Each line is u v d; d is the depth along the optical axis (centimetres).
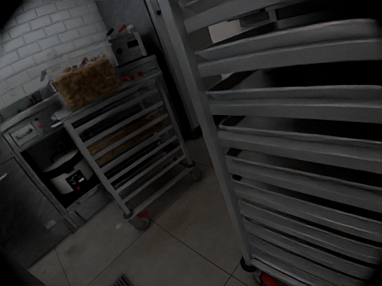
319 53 22.6
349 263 40.3
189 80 37.2
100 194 151.4
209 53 35.0
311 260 51.4
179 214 122.8
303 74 38.7
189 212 121.7
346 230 34.3
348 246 37.1
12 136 101.6
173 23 31.9
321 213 37.9
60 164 131.0
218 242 98.1
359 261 39.5
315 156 30.9
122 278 95.5
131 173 134.5
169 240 108.3
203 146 186.6
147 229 120.2
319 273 47.7
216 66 34.0
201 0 30.1
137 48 157.1
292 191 45.1
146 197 147.8
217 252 93.5
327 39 22.8
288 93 30.1
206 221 111.8
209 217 113.5
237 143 41.4
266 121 43.8
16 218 106.4
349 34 20.5
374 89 21.1
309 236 42.5
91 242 124.1
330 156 29.1
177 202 132.7
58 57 168.8
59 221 127.4
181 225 114.9
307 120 38.7
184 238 106.5
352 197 30.0
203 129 42.7
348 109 23.8
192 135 204.1
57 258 119.2
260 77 45.9
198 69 37.0
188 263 93.1
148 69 154.4
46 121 114.7
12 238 104.7
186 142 205.2
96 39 189.8
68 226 134.3
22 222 109.1
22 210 108.8
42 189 118.0
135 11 152.1
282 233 53.6
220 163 46.2
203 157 170.2
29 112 105.6
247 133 41.1
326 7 51.4
